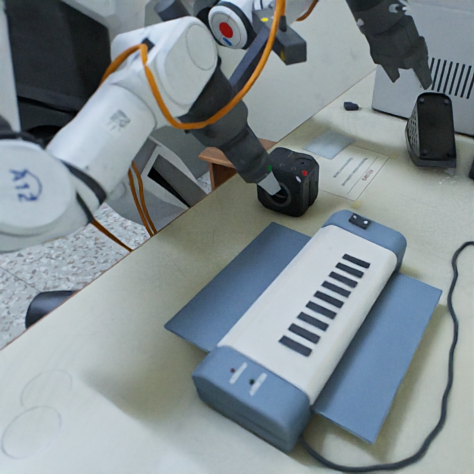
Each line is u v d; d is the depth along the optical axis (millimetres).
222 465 436
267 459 443
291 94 1880
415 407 492
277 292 511
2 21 365
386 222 742
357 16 658
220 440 455
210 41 488
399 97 1007
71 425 459
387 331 526
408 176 854
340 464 439
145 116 444
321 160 883
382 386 471
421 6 863
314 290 519
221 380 421
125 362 518
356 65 1645
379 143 949
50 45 542
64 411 470
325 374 450
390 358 498
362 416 445
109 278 617
